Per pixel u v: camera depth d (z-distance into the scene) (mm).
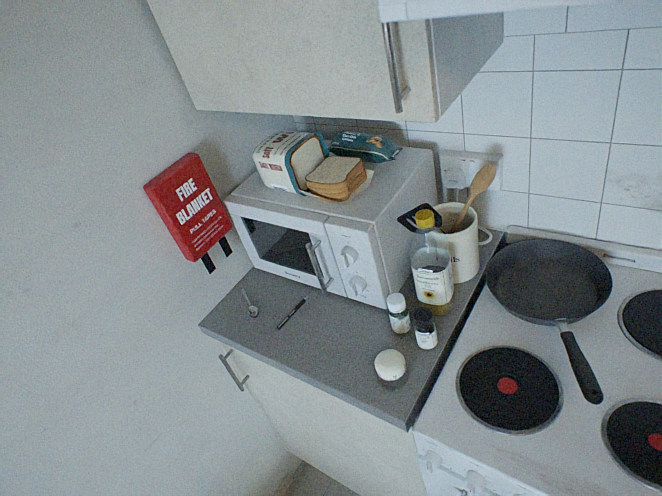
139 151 997
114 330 1033
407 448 1013
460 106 1047
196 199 1094
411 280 1153
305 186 1093
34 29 797
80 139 893
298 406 1266
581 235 1088
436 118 728
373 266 994
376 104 771
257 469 1581
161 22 940
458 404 896
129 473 1146
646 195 945
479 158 1075
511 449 809
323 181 1014
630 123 875
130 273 1037
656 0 740
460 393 906
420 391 916
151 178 1033
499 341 978
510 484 788
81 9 850
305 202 1071
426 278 971
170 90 1029
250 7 788
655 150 881
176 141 1067
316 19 730
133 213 1014
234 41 860
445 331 1011
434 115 722
